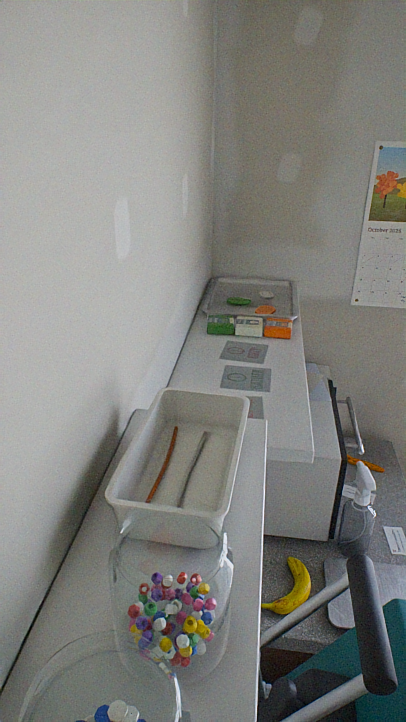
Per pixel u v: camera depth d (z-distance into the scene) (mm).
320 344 1487
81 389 446
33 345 345
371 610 539
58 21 347
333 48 1156
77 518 459
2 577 325
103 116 451
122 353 569
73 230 401
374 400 1547
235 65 1197
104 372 508
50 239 360
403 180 1257
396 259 1345
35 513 369
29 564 365
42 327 357
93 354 471
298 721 538
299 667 768
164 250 758
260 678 708
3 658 335
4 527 323
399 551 1170
